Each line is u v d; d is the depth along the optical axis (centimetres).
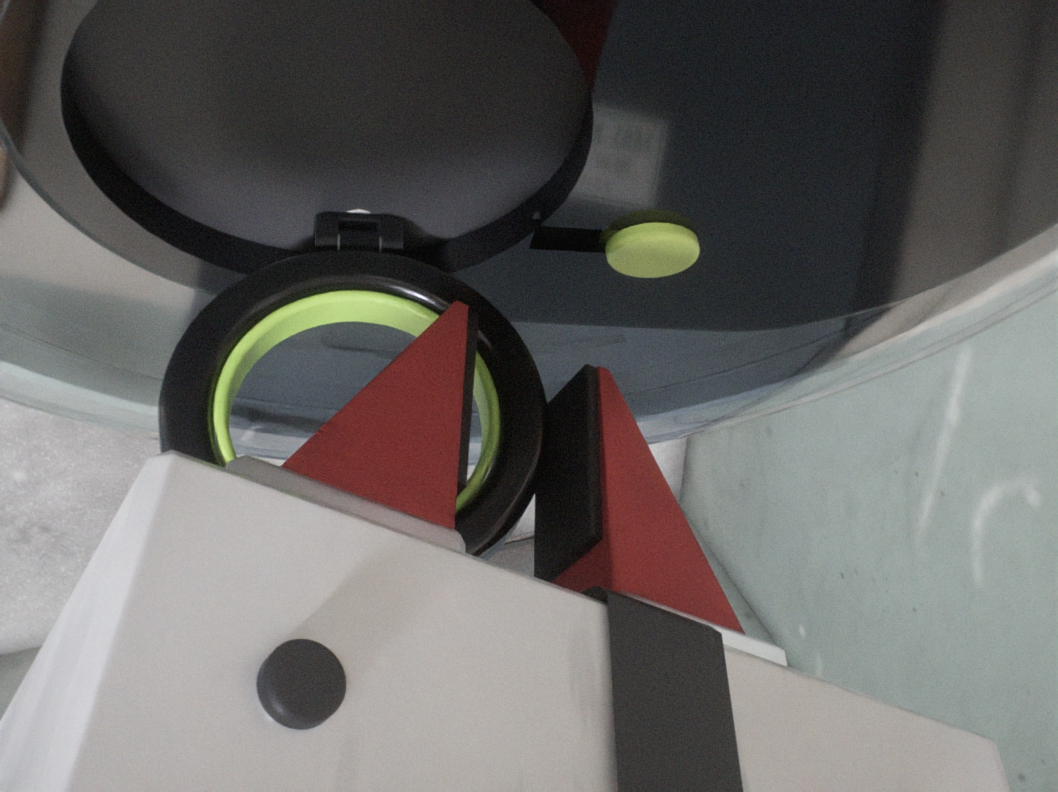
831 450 148.1
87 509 160.7
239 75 13.4
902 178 15.4
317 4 12.5
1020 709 119.3
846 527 147.9
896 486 134.7
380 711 7.4
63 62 12.1
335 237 15.7
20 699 9.8
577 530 13.5
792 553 164.3
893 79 13.5
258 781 6.7
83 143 13.8
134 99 13.6
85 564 166.2
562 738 8.2
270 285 14.9
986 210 16.3
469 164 15.3
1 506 155.5
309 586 7.7
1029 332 107.7
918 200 15.9
